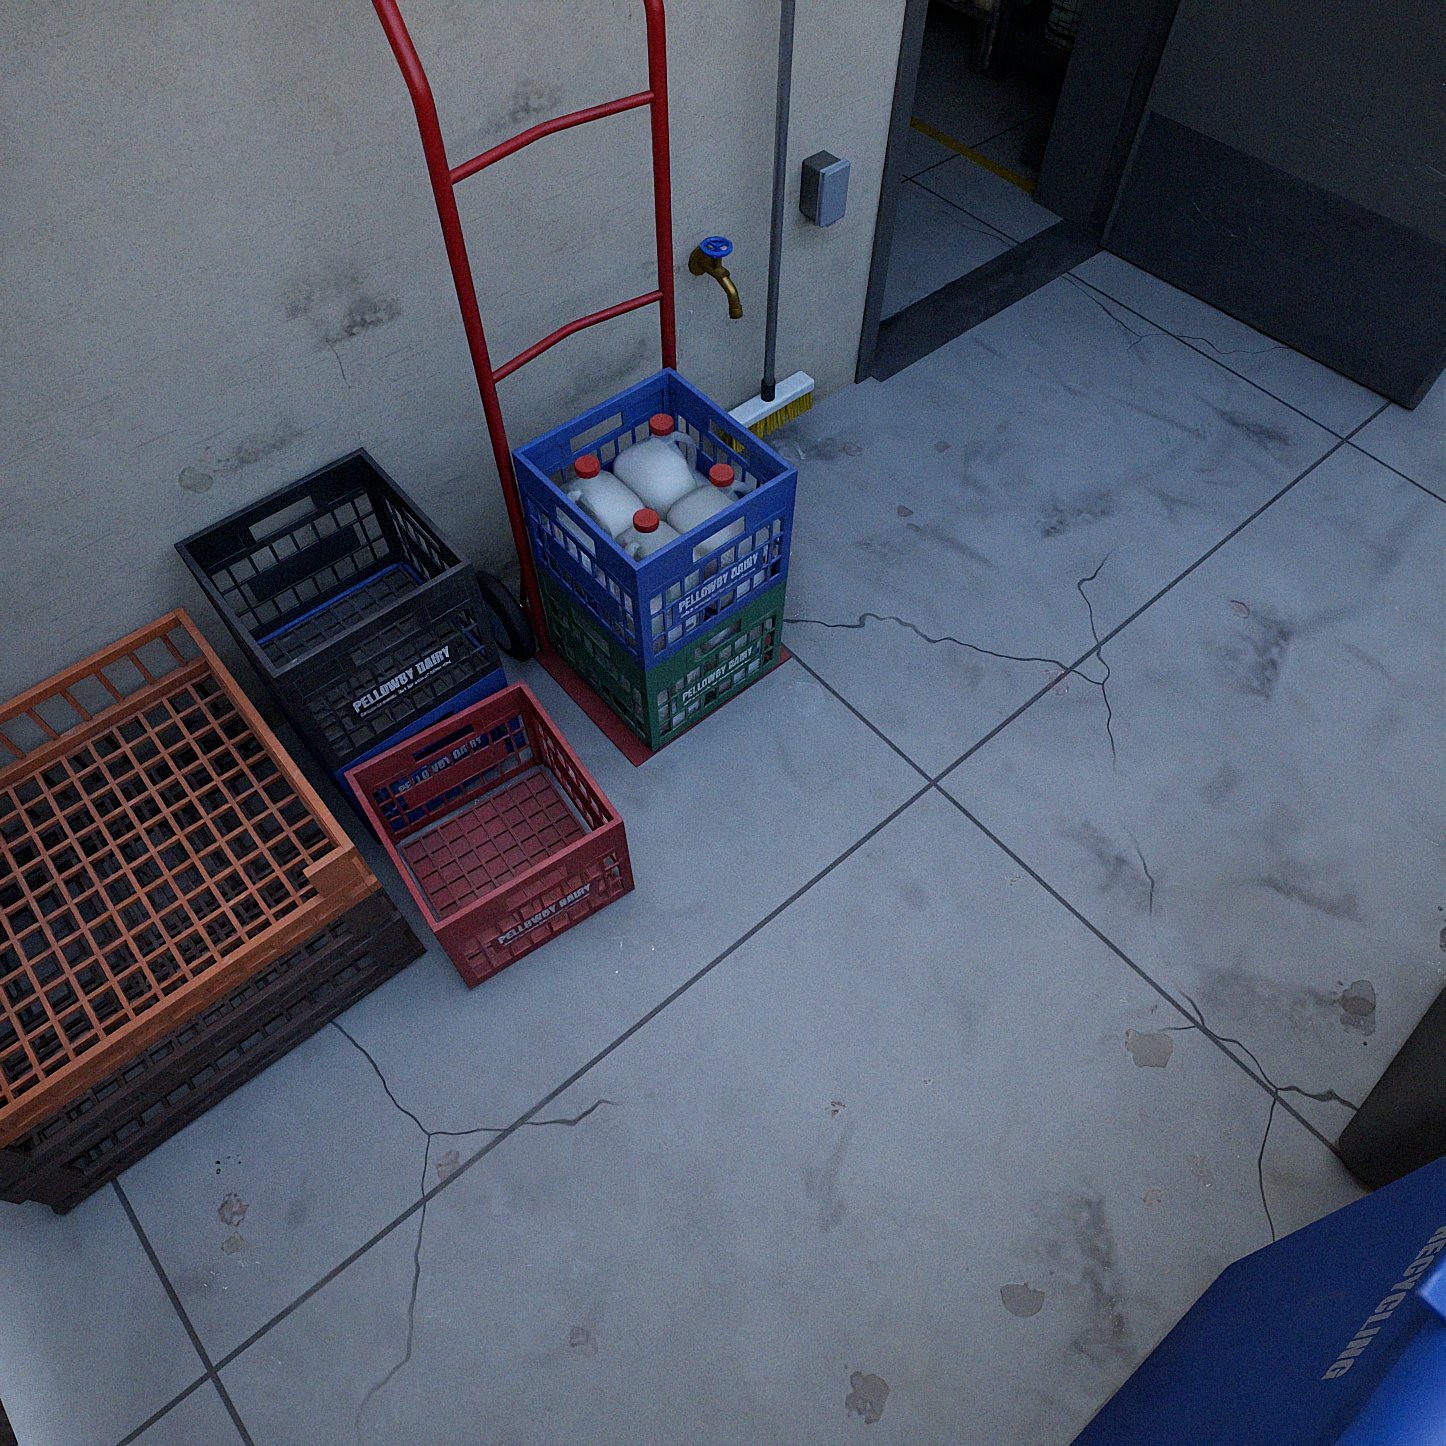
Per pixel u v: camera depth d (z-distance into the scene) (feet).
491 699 5.656
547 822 6.262
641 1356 4.777
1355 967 5.832
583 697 6.743
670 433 5.652
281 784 6.396
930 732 6.657
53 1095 4.360
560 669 6.858
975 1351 4.801
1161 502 7.793
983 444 8.106
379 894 5.044
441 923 4.957
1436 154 7.159
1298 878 6.129
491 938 5.368
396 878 6.066
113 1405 4.628
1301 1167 5.250
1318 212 7.967
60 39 3.539
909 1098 5.426
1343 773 6.525
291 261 4.653
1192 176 8.512
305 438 5.332
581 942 5.869
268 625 5.830
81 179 3.873
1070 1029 5.630
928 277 9.277
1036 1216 5.120
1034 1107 5.406
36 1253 4.961
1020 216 9.829
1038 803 6.386
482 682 5.750
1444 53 6.769
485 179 5.033
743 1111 5.382
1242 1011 5.691
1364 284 8.040
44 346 4.181
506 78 4.754
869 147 6.721
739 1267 4.985
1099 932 5.935
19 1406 4.615
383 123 4.513
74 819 5.716
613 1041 5.570
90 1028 5.529
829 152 6.505
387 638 5.906
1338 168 7.676
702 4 5.179
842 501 7.752
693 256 6.289
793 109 6.062
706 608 6.023
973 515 7.692
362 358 5.244
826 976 5.779
